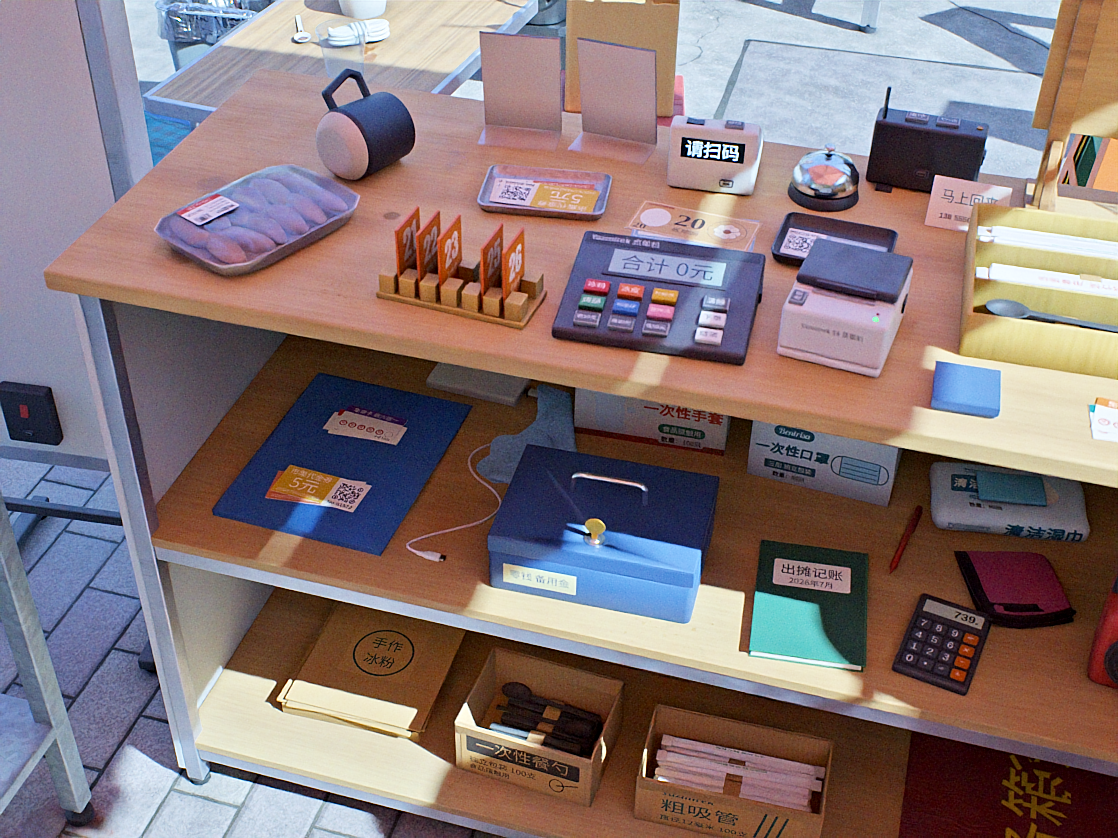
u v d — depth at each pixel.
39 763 2.170
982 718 1.618
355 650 2.185
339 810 2.110
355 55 2.857
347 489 1.891
